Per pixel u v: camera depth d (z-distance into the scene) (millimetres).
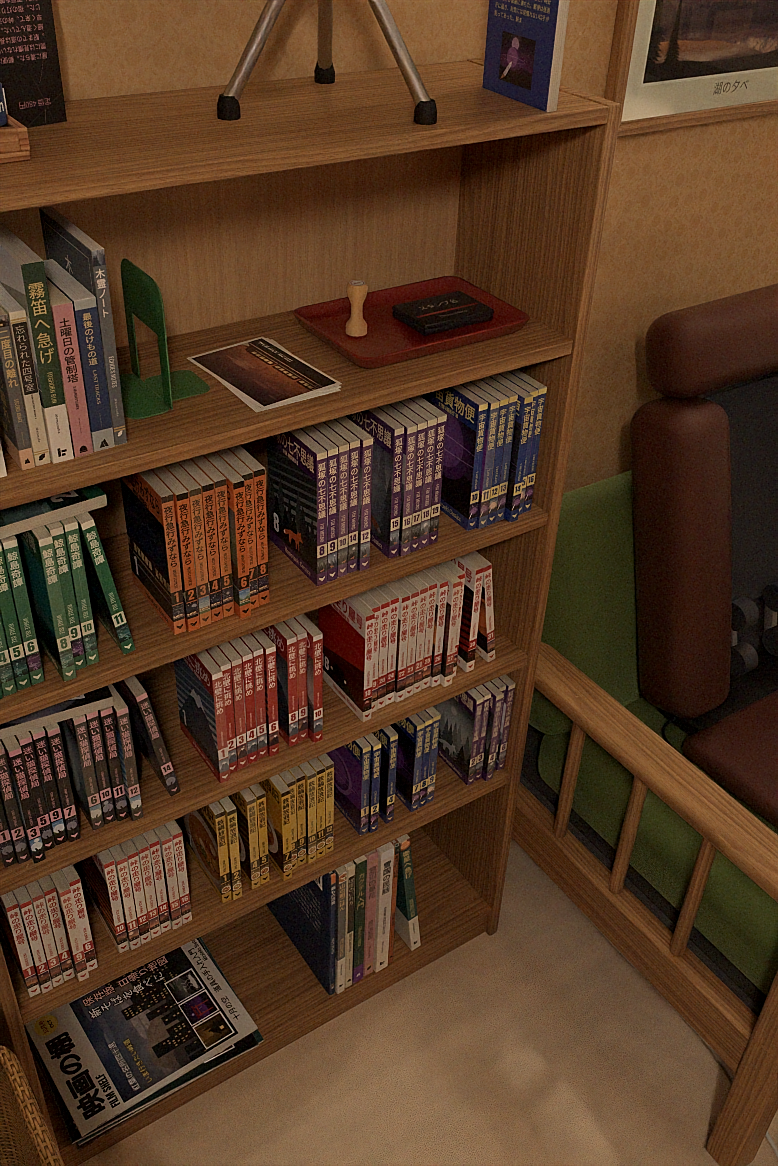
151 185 898
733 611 1734
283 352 1218
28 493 984
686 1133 1672
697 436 1515
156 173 895
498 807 1773
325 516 1226
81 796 1274
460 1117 1679
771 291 1599
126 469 1029
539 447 1398
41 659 1154
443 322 1265
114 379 1005
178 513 1109
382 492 1290
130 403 1109
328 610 1424
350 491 1233
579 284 1246
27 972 1341
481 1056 1761
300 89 1137
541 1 1059
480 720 1612
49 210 1010
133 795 1269
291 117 1043
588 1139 1659
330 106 1083
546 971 1891
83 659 1140
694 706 1678
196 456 1067
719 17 1469
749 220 1741
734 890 1541
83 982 1387
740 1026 1506
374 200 1311
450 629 1446
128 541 1234
